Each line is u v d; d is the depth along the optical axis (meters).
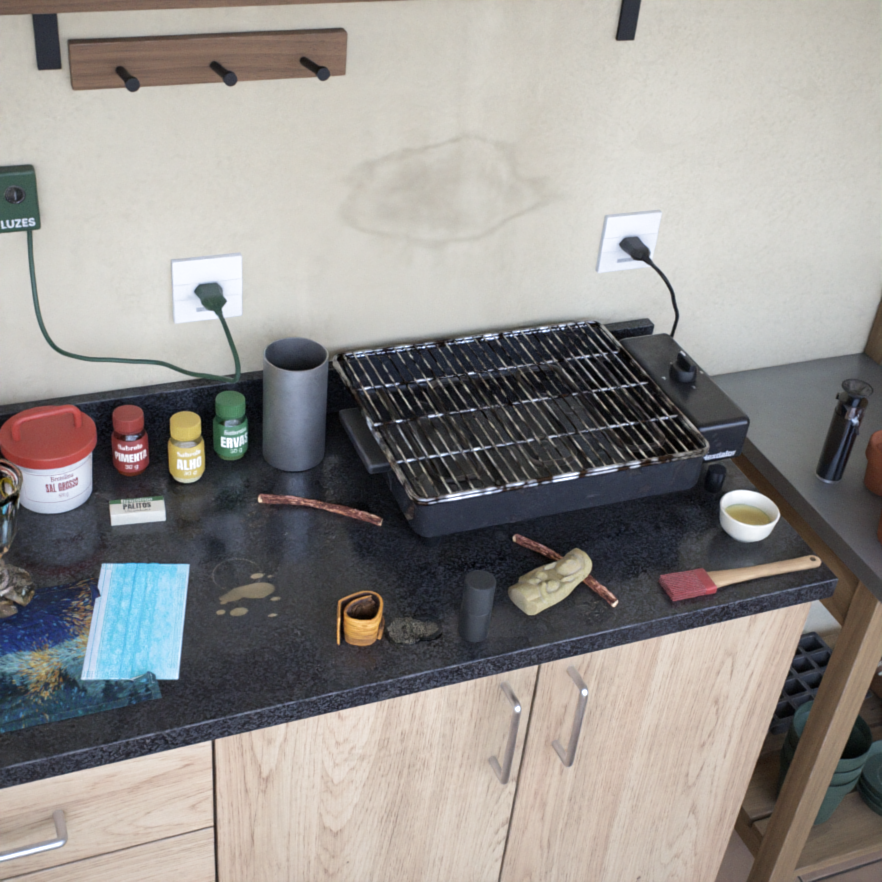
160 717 1.285
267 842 1.478
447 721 1.469
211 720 1.288
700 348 1.944
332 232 1.593
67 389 1.585
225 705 1.305
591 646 1.445
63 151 1.409
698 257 1.837
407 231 1.632
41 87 1.360
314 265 1.611
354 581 1.468
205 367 1.640
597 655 1.501
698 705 1.640
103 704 1.289
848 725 1.800
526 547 1.539
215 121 1.453
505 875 1.709
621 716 1.592
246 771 1.391
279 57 1.419
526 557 1.527
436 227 1.644
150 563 1.463
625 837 1.765
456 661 1.382
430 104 1.540
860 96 1.774
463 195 1.631
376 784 1.489
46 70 1.352
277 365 1.603
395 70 1.497
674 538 1.580
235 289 1.580
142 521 1.516
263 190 1.525
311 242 1.590
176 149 1.455
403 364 1.707
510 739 1.467
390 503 1.587
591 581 1.490
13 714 1.269
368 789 1.489
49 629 1.366
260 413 1.687
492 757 1.539
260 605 1.424
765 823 2.094
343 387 1.669
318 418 1.589
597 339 1.798
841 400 1.717
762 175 1.792
